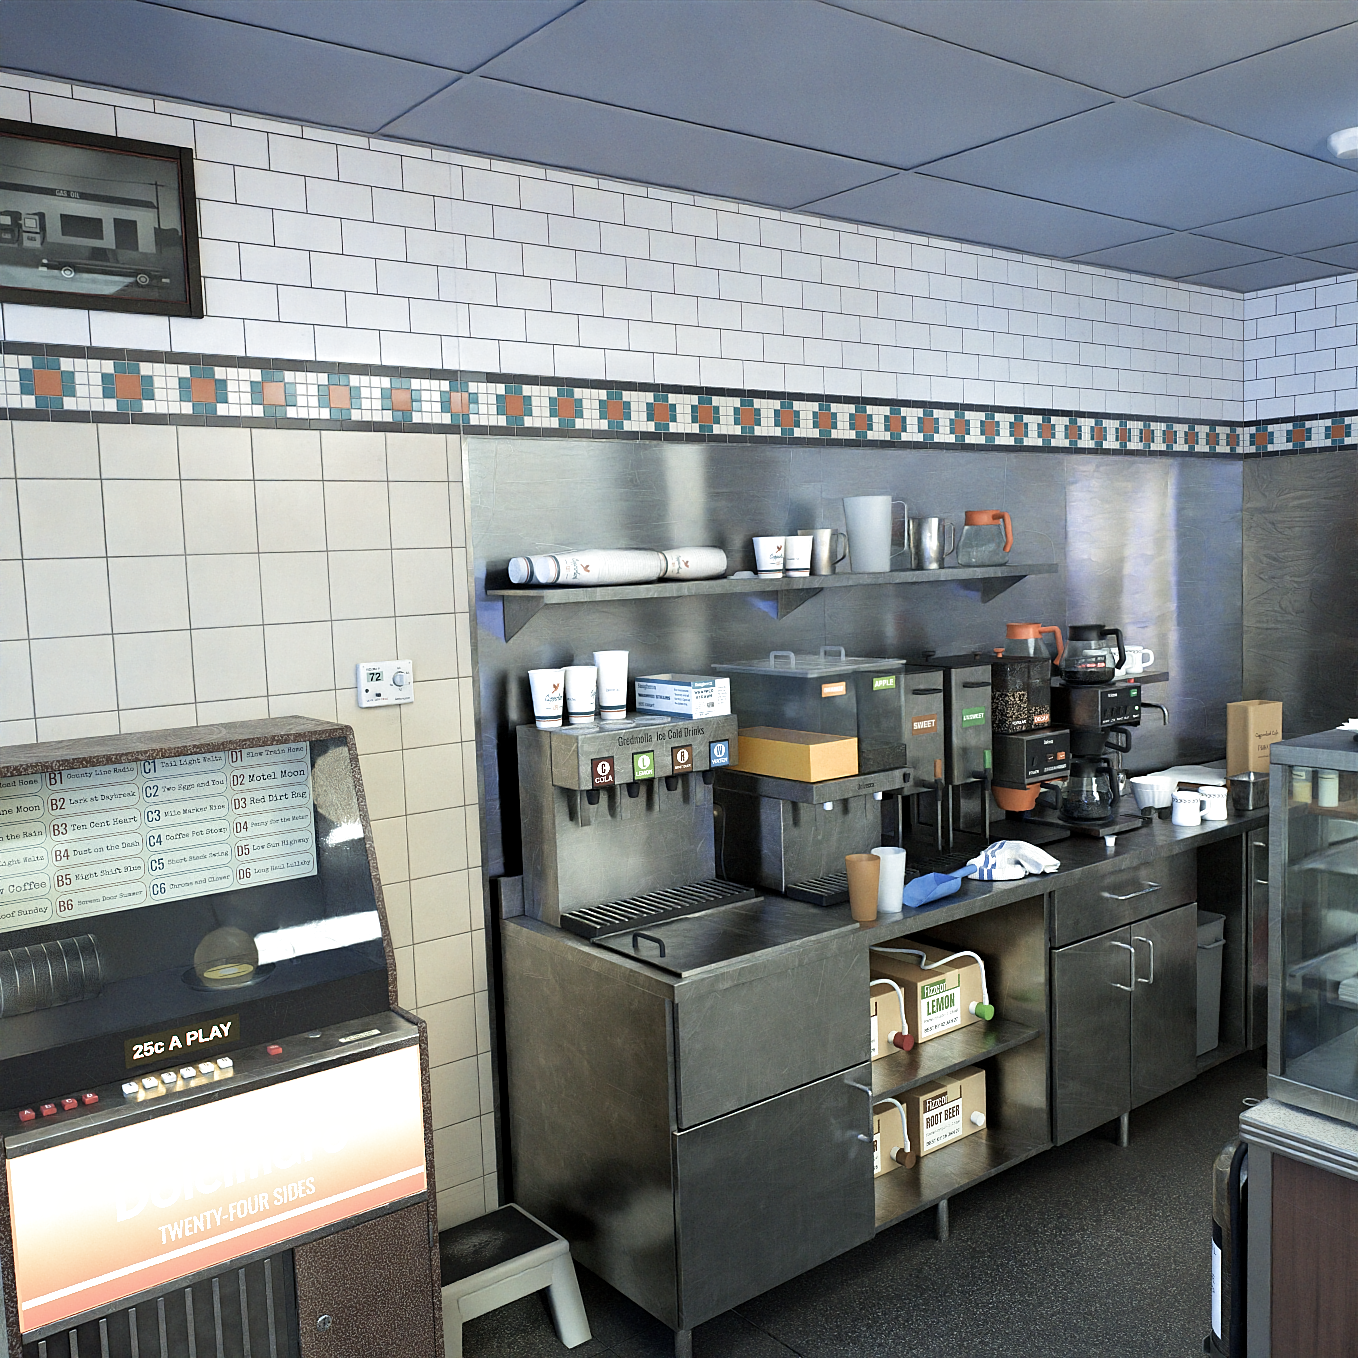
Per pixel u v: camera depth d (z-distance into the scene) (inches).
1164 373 193.42
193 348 107.42
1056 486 178.82
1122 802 172.07
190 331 107.21
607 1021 113.49
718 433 141.98
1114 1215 136.48
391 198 117.37
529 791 125.10
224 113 107.99
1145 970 148.01
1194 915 153.77
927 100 111.79
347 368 115.63
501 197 124.16
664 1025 106.88
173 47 94.80
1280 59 104.92
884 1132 133.58
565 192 128.47
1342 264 186.56
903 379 159.20
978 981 141.63
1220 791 158.78
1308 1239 75.17
